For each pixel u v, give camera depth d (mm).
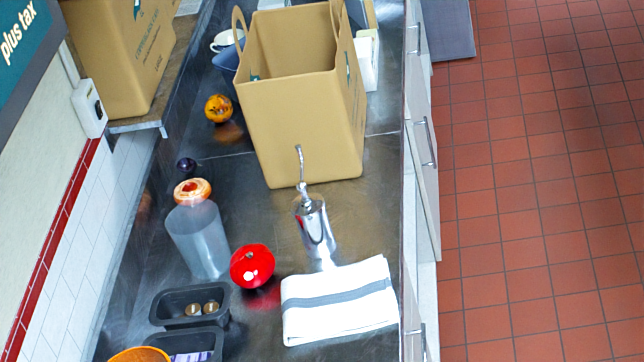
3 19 660
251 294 1934
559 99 4047
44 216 1616
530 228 3407
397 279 1965
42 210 1611
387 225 2101
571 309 3090
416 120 2948
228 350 1810
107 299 1785
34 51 709
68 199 1713
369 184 2217
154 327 1858
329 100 2092
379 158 2296
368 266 1974
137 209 2008
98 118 1855
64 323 1631
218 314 1801
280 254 2031
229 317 1881
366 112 2453
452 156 3753
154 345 1751
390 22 2825
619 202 3508
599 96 4057
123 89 1954
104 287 1839
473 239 3367
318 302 1900
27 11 702
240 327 1859
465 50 4284
